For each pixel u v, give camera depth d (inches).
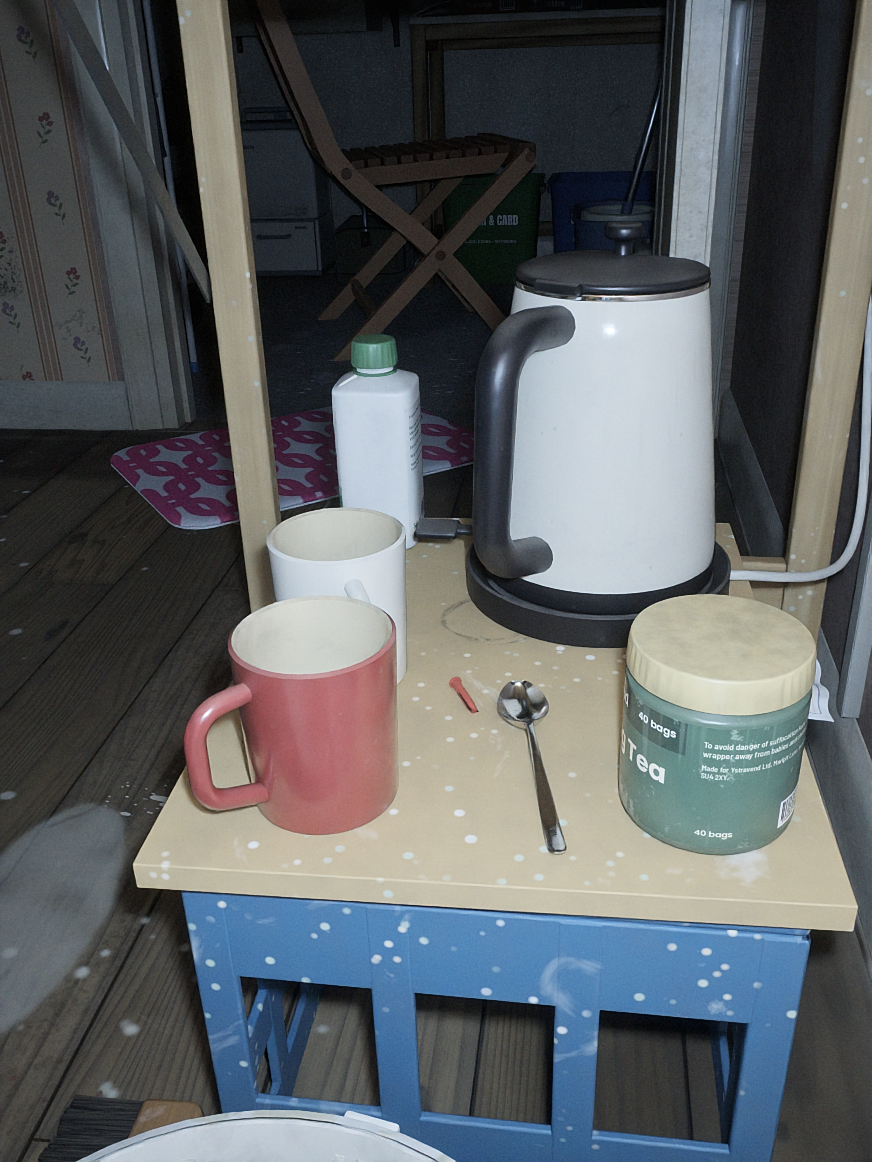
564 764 21.65
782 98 56.04
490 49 129.49
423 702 23.90
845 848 35.48
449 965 20.10
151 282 76.04
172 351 79.16
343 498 30.84
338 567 22.22
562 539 25.33
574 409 24.19
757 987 19.21
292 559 22.44
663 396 24.03
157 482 68.80
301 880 19.01
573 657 25.48
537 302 24.12
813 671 18.14
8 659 49.74
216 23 29.67
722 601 19.83
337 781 19.25
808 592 34.86
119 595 55.51
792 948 18.67
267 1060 29.21
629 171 130.96
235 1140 16.74
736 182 66.88
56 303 77.69
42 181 73.77
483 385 22.22
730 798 18.30
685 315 23.71
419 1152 16.49
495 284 128.62
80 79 69.96
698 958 19.11
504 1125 22.06
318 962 20.57
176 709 45.42
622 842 19.45
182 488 67.63
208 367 97.16
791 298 51.55
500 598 26.55
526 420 25.10
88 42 24.80
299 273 135.12
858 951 32.08
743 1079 20.33
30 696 46.76
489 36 115.27
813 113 47.74
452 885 18.64
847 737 36.47
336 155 90.97
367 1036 29.86
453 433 75.92
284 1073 27.30
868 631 34.86
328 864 19.16
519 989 20.12
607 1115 27.38
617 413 23.99
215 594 55.23
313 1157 16.83
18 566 59.16
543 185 126.62
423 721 23.21
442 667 25.25
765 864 18.80
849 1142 26.45
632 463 24.40
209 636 51.16
